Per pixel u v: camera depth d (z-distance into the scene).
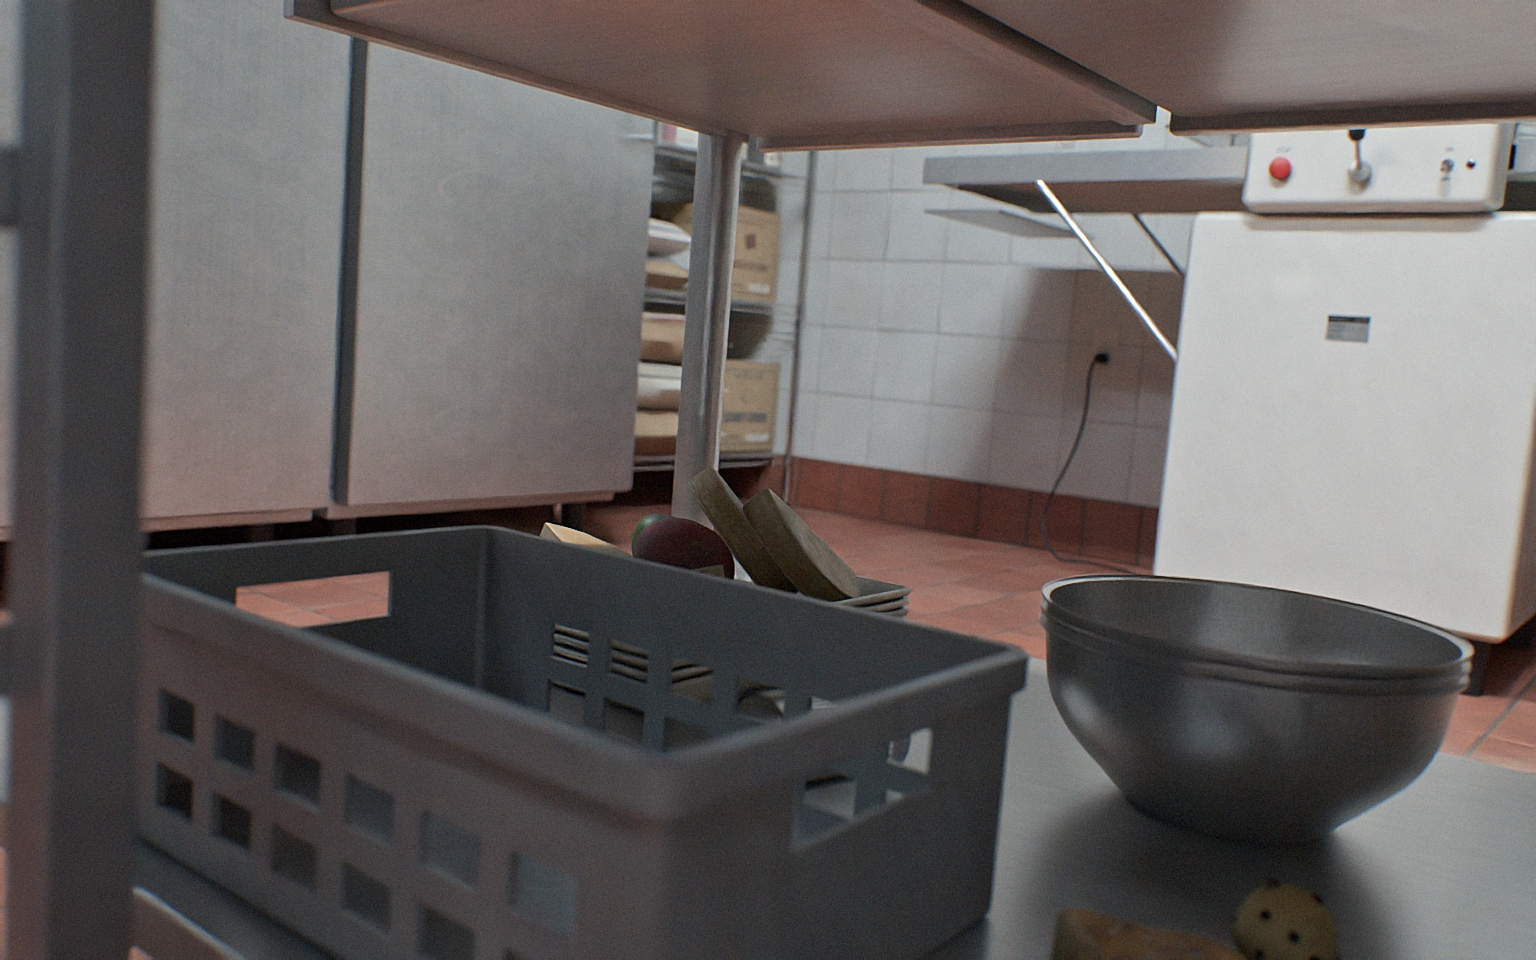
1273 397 2.250
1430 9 0.714
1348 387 2.173
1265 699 0.656
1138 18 0.779
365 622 0.754
